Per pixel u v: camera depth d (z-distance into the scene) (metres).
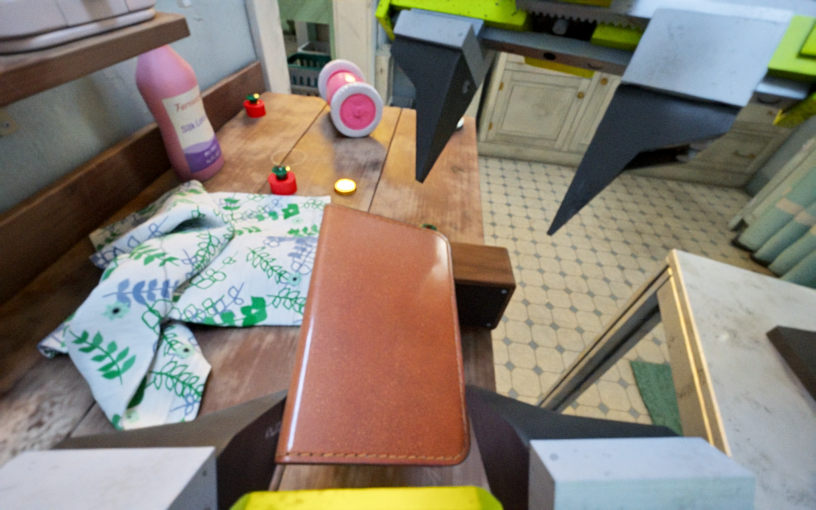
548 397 0.788
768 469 0.279
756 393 0.327
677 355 0.395
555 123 2.157
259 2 0.624
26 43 0.198
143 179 0.427
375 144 0.569
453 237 0.410
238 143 0.536
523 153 2.308
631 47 0.132
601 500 0.060
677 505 0.060
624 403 1.138
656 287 0.488
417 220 0.429
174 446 0.072
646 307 0.512
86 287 0.318
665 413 1.114
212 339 0.289
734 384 0.332
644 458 0.065
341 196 0.454
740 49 0.108
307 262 0.335
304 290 0.321
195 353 0.267
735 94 0.108
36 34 0.202
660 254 1.719
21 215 0.302
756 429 0.302
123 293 0.251
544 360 1.233
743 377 0.339
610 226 1.861
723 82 0.110
